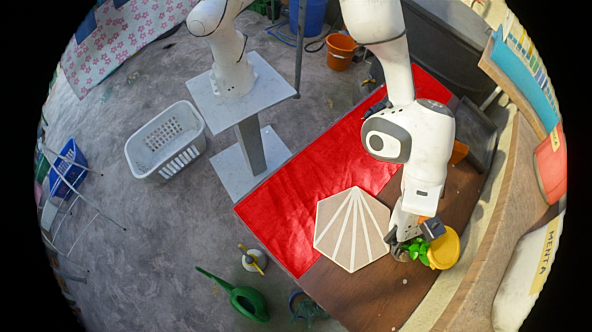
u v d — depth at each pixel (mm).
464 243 513
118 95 1728
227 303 1118
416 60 988
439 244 470
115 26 889
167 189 1373
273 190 579
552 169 143
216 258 1223
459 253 458
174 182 1398
